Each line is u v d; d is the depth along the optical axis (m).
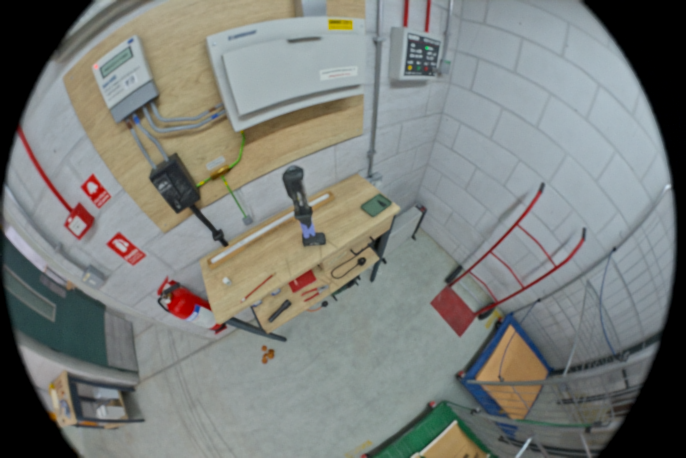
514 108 0.625
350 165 0.933
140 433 0.571
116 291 0.475
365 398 1.078
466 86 0.788
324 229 0.795
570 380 0.217
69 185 0.175
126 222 0.405
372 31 0.455
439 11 0.435
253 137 0.538
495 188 1.004
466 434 0.681
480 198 1.148
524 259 0.987
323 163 0.823
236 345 1.298
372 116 0.779
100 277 0.368
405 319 1.397
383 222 0.841
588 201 0.440
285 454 0.809
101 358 0.614
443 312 1.393
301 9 0.278
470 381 0.847
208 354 1.232
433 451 0.618
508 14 0.266
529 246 0.919
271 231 0.782
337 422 0.979
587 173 0.397
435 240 1.798
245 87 0.330
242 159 0.568
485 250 1.298
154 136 0.329
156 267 0.590
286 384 1.144
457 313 1.373
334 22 0.316
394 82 0.693
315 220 0.824
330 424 0.970
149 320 0.703
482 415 0.494
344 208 0.857
